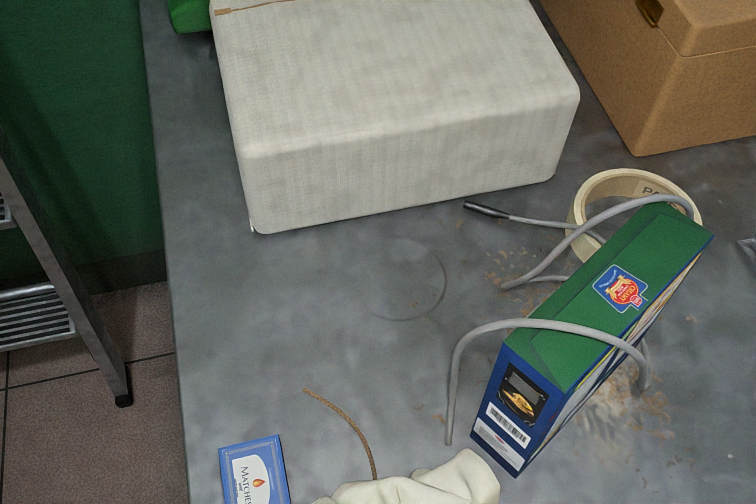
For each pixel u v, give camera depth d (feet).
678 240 1.214
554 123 1.630
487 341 1.577
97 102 3.466
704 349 1.574
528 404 1.161
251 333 1.580
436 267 1.686
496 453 1.393
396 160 1.599
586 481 1.406
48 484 4.036
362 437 1.440
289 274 1.669
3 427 4.219
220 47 1.651
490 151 1.656
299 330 1.586
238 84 1.569
